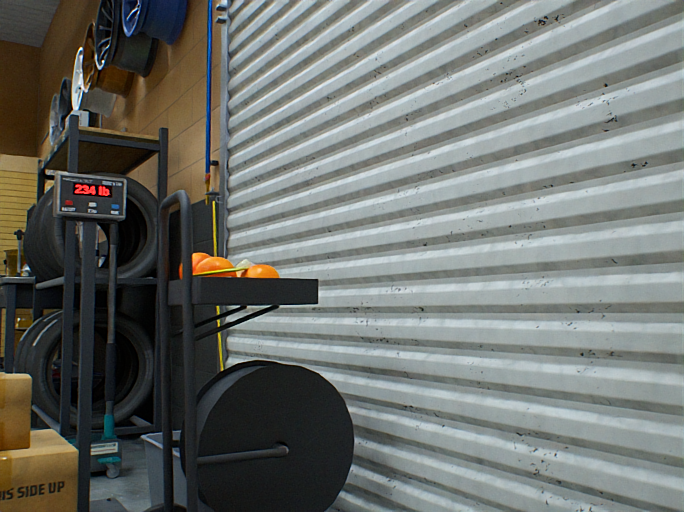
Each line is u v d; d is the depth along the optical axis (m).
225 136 2.706
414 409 1.621
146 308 3.854
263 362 1.693
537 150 1.330
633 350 1.117
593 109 1.205
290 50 2.288
